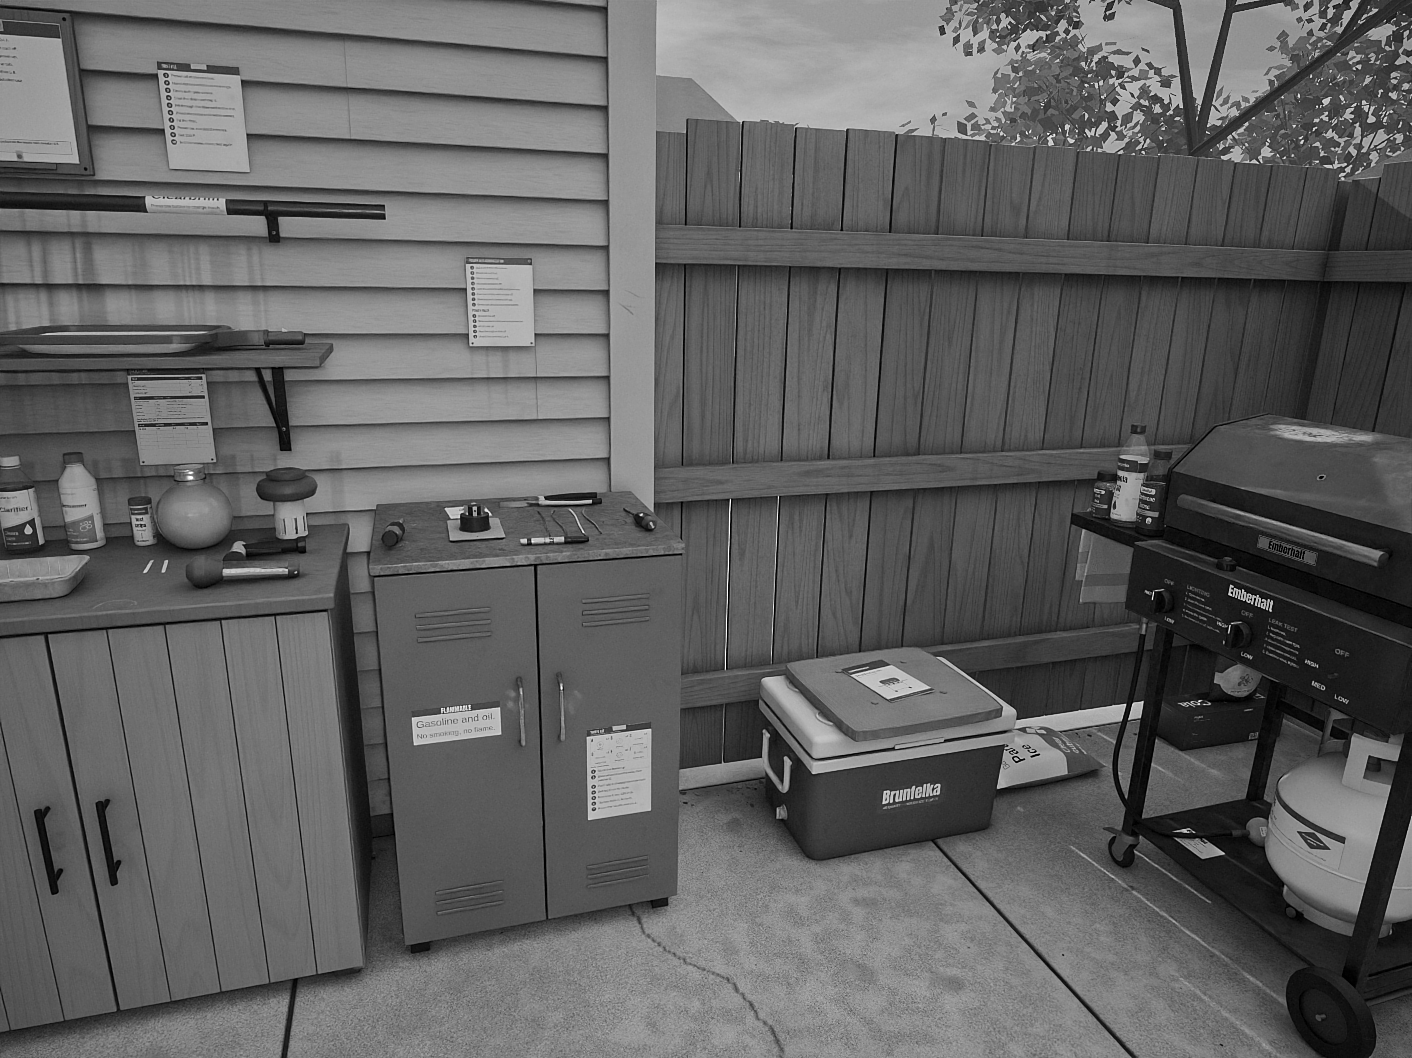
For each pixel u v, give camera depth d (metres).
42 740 1.566
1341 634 1.597
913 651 2.611
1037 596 2.869
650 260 2.165
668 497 2.365
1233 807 2.325
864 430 2.530
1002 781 2.610
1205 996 1.883
